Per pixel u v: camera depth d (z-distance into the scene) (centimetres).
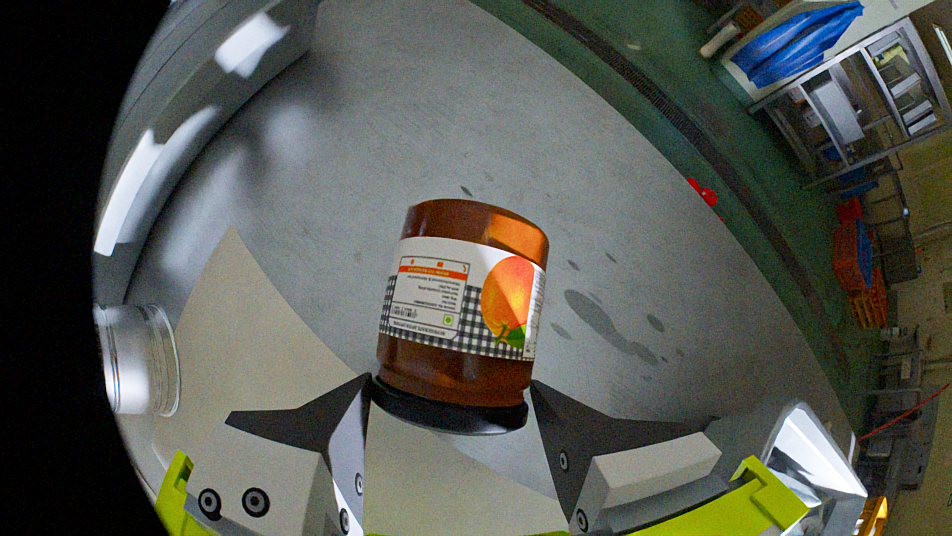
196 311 7.8
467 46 18.6
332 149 13.7
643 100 151.1
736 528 5.7
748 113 204.3
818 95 159.8
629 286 20.3
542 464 15.7
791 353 28.1
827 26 104.9
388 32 16.0
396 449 12.6
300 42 11.0
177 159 5.9
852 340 240.4
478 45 19.0
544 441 10.8
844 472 21.6
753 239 168.9
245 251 10.4
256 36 6.4
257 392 9.5
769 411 15.3
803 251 201.7
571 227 19.3
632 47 160.5
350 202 13.9
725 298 24.3
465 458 14.0
